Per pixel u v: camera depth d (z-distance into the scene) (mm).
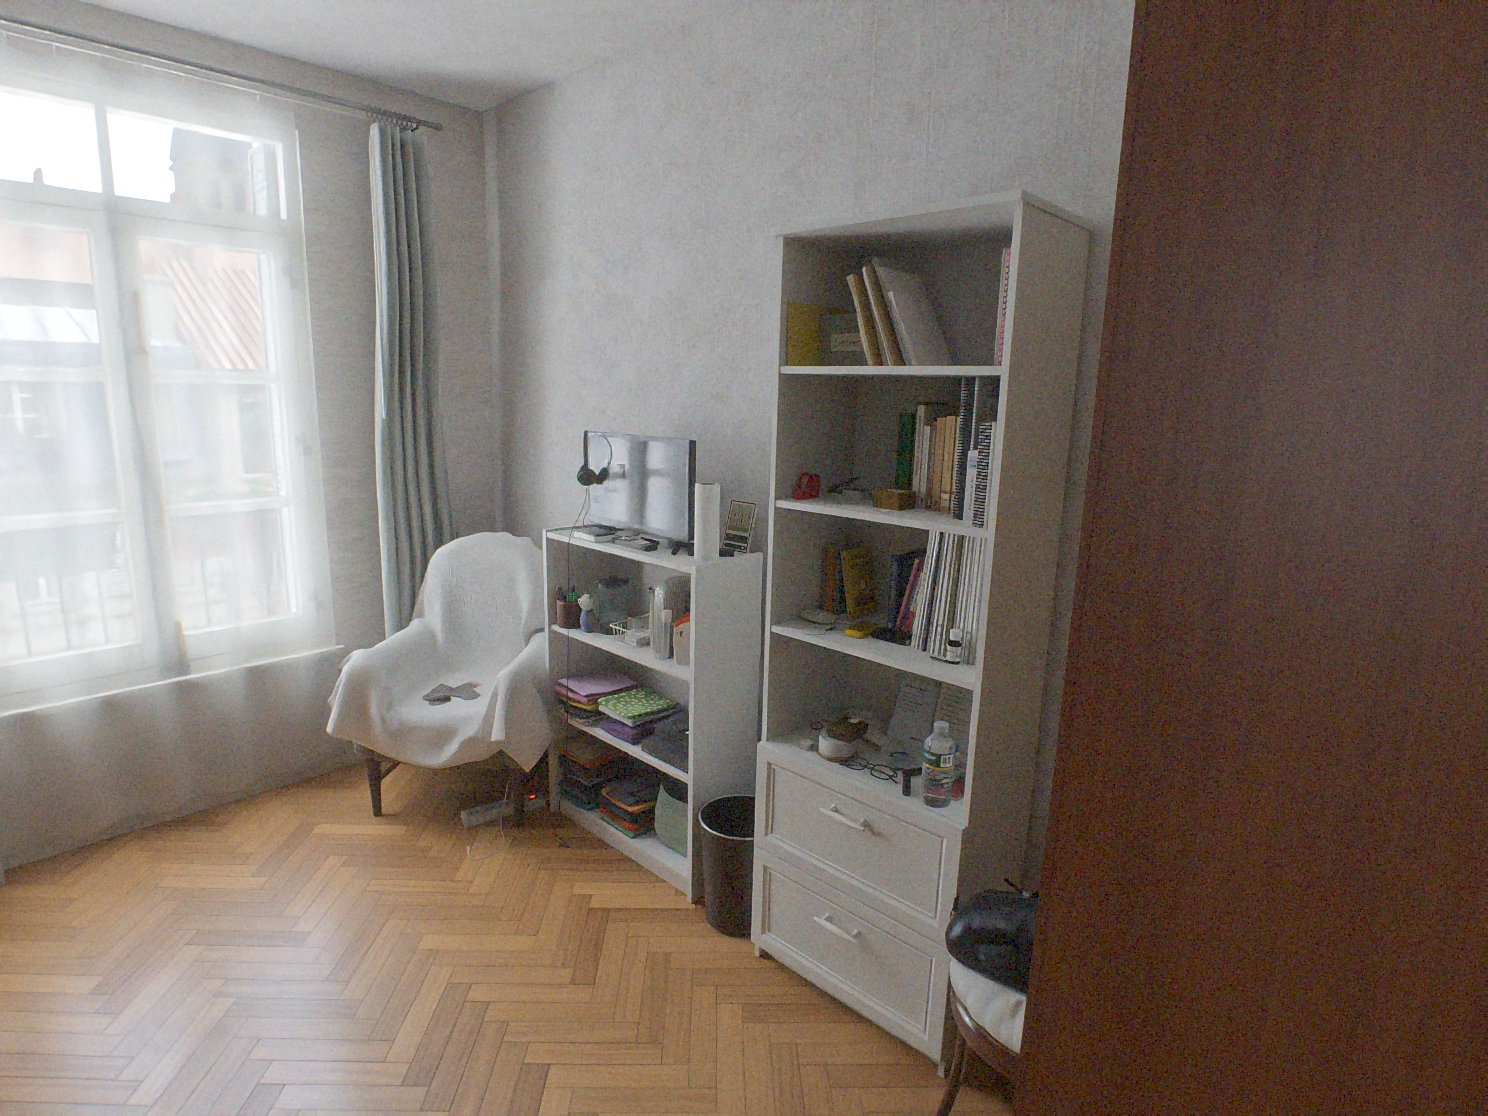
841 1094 1764
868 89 2011
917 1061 1858
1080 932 293
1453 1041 219
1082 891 291
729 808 2427
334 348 2963
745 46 2262
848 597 2067
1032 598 1743
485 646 3115
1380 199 208
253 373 2719
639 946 2227
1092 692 279
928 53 1888
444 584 3106
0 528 2329
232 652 2802
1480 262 196
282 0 2292
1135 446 259
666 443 2395
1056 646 1861
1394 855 224
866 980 1918
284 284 2835
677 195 2525
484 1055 1843
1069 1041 301
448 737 2689
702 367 2546
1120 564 267
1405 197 205
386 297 2899
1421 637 214
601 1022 1952
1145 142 245
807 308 1912
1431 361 206
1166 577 258
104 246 2451
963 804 1685
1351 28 208
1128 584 266
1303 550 231
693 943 2245
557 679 2844
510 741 2684
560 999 2023
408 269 2932
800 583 2070
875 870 1856
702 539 2294
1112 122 1633
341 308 2959
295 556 2913
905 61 1932
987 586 1584
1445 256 201
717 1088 1773
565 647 2848
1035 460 1644
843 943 1955
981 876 1781
